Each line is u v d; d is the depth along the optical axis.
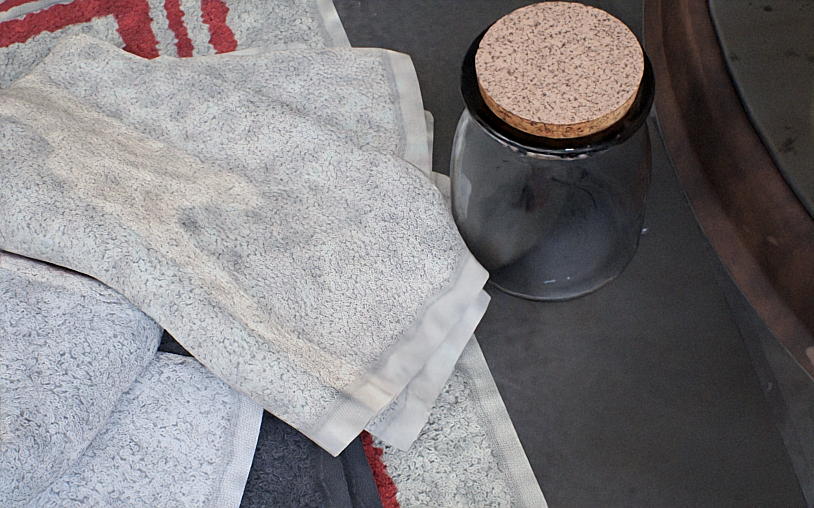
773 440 0.385
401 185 0.401
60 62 0.439
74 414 0.323
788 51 0.426
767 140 0.408
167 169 0.391
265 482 0.353
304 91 0.446
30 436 0.310
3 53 0.494
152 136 0.417
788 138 0.406
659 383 0.399
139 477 0.338
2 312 0.341
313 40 0.487
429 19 0.497
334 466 0.359
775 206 0.406
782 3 0.439
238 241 0.369
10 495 0.307
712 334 0.408
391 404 0.365
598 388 0.400
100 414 0.331
